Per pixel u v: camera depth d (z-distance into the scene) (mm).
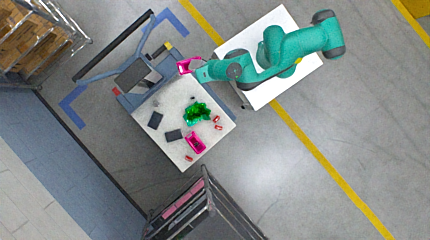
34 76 3315
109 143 3499
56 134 3106
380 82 3541
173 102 2883
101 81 3479
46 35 2738
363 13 3517
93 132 3492
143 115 2880
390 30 3528
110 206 2955
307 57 2941
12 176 2053
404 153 3569
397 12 3524
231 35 3494
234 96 3513
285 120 3530
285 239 3567
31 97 3231
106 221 2682
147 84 2734
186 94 2883
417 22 3531
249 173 3539
